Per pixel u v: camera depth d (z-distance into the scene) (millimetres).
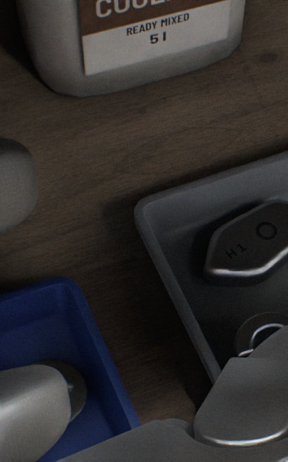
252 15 922
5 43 876
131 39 805
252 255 759
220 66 887
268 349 161
